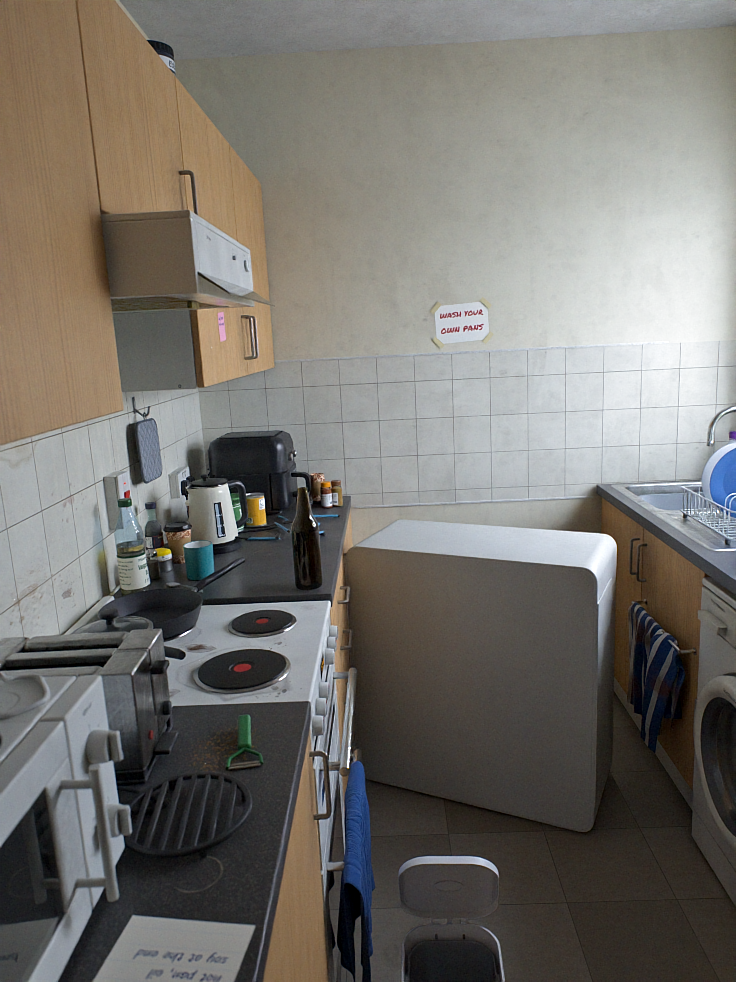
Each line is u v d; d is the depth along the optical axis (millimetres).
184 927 827
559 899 2034
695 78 2720
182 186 1664
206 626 1743
